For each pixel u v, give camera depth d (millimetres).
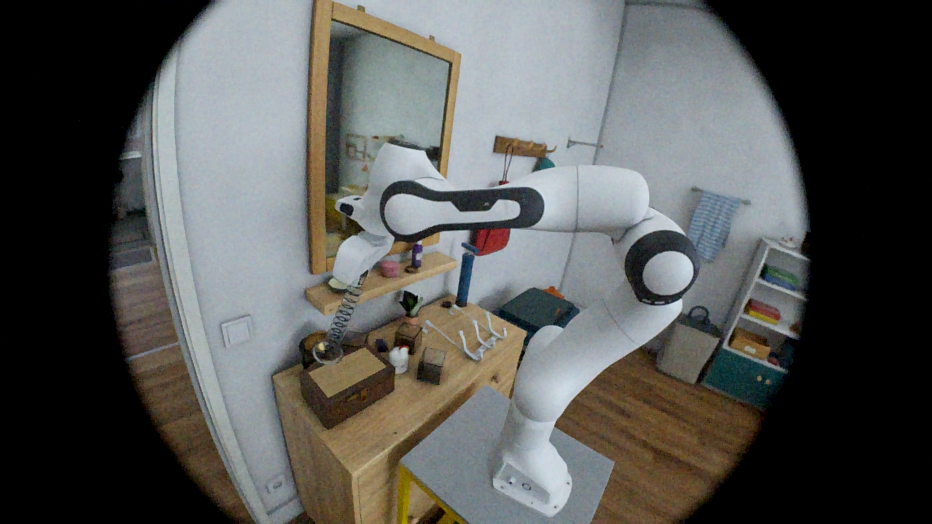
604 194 438
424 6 931
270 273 839
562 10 1592
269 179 758
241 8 565
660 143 2470
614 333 514
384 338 1177
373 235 653
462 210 453
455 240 1499
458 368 1078
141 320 2126
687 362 2360
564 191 452
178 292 652
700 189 2283
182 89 541
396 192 462
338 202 597
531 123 1714
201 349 724
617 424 1945
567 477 728
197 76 555
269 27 630
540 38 1511
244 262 772
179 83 531
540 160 1954
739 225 2211
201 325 710
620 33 2452
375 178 553
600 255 2989
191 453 1304
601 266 3002
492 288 2004
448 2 997
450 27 1045
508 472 686
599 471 757
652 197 2599
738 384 2131
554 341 583
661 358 2498
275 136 735
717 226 2233
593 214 450
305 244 898
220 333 769
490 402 957
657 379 2424
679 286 399
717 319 2427
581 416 1991
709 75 2117
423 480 693
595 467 769
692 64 2175
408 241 495
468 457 767
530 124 1709
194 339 703
